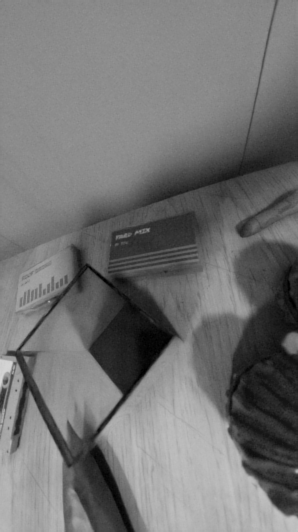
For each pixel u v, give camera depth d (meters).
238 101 0.143
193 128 0.164
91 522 0.084
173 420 0.116
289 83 0.128
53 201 0.229
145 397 0.128
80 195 0.226
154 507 0.099
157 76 0.124
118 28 0.097
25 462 0.137
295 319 0.090
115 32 0.098
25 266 0.251
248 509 0.085
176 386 0.124
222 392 0.114
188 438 0.109
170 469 0.105
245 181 0.176
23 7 0.083
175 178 0.217
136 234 0.173
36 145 0.162
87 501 0.091
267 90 0.134
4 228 0.262
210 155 0.191
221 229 0.163
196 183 0.226
